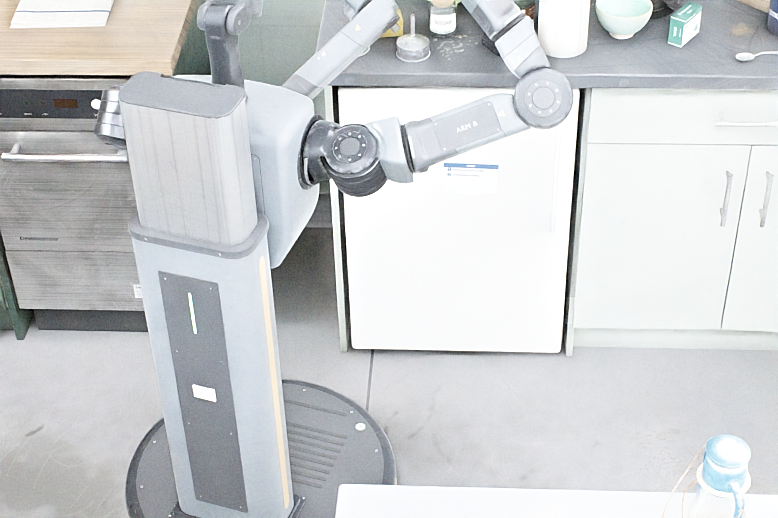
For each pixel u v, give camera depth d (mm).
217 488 2819
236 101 2274
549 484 3327
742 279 3452
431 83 3108
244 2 2388
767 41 3165
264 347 2569
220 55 2401
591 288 3497
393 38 3216
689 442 3423
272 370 2633
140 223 2463
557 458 3392
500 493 2335
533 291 3494
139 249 2469
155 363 2658
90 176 3390
